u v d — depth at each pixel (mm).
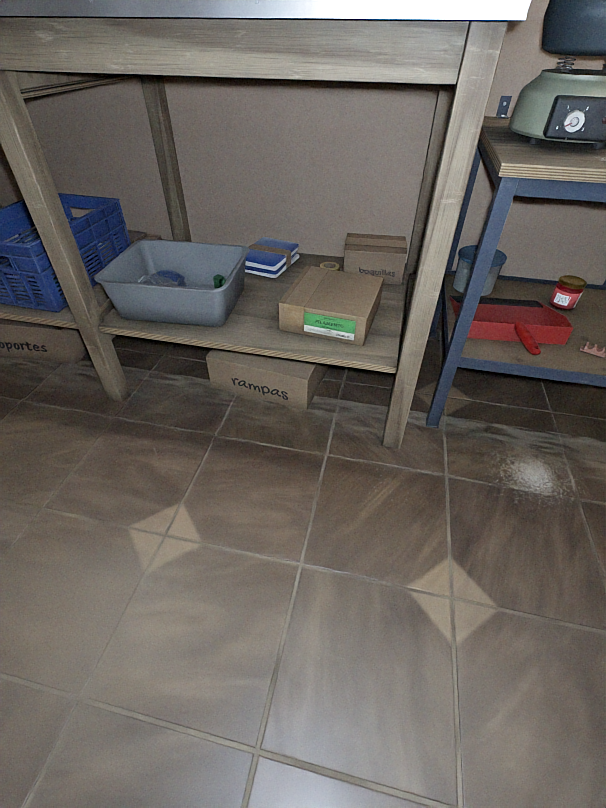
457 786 578
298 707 642
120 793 569
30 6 567
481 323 983
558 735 619
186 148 1229
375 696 653
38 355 1275
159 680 667
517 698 653
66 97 1208
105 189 1368
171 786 574
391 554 829
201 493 932
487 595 770
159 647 702
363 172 1168
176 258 1128
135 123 1214
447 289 1200
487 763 595
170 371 1256
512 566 812
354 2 495
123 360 1296
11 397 1165
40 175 778
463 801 566
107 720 628
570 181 675
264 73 594
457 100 559
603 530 872
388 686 663
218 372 1154
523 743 612
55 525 870
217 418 1109
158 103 1110
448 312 1104
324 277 1037
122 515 889
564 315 1097
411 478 967
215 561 815
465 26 517
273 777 582
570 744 611
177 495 927
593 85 693
